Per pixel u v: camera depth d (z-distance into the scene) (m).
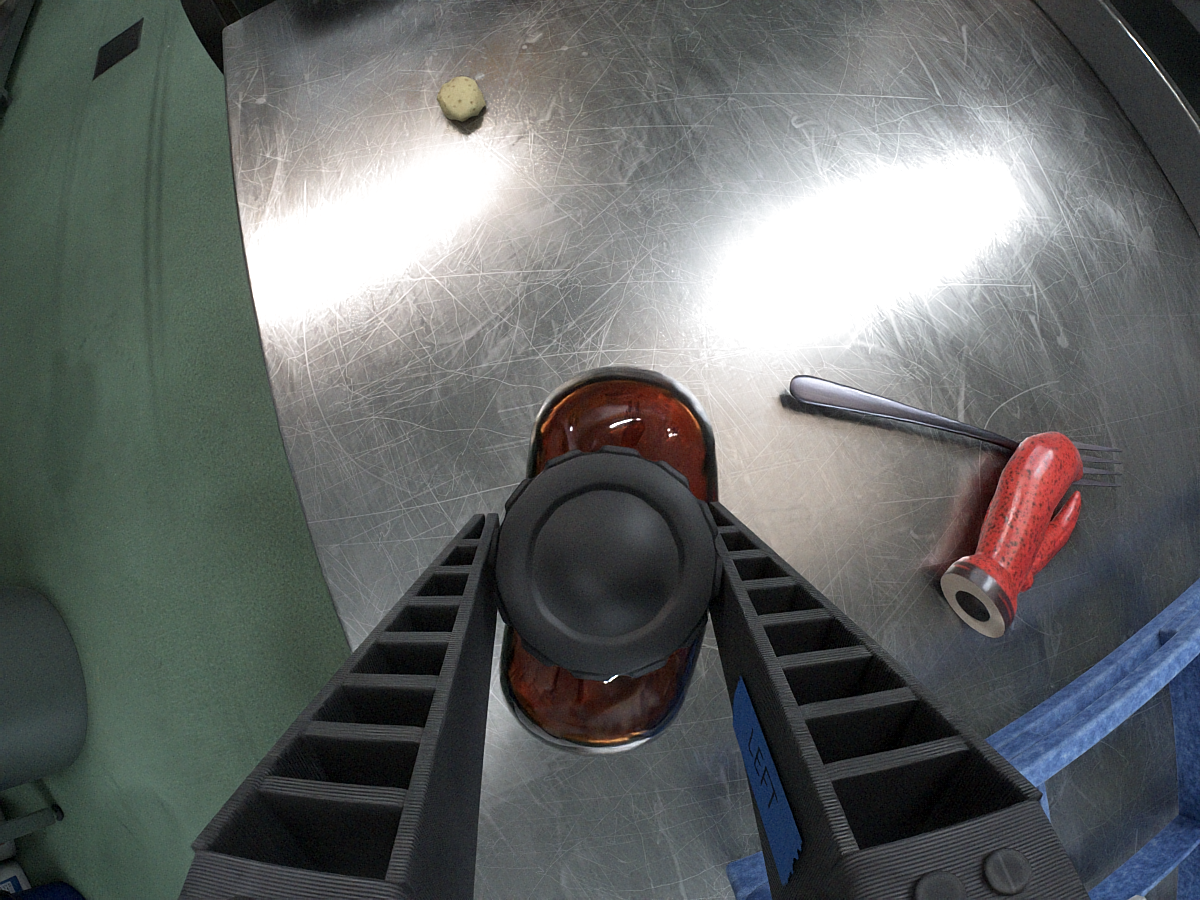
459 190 0.326
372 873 0.052
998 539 0.260
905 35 0.350
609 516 0.081
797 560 0.289
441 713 0.057
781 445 0.299
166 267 1.111
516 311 0.312
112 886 0.863
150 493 1.024
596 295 0.313
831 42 0.347
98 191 1.163
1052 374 0.305
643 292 0.313
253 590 0.992
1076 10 0.330
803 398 0.290
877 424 0.300
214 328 1.081
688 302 0.312
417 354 0.309
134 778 0.919
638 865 0.263
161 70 1.233
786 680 0.060
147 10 1.302
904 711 0.055
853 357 0.306
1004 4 0.364
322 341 0.311
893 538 0.290
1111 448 0.277
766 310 0.311
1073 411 0.301
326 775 0.056
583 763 0.273
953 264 0.316
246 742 0.941
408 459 0.299
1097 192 0.329
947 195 0.325
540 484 0.083
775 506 0.294
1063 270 0.317
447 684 0.061
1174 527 0.287
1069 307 0.312
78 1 1.367
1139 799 0.255
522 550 0.081
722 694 0.278
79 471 1.033
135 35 1.283
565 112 0.335
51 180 1.184
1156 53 0.351
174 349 1.076
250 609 0.986
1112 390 0.303
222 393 1.057
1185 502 0.289
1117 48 0.314
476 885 0.261
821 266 0.316
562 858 0.264
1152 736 0.263
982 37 0.353
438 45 0.348
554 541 0.081
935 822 0.051
